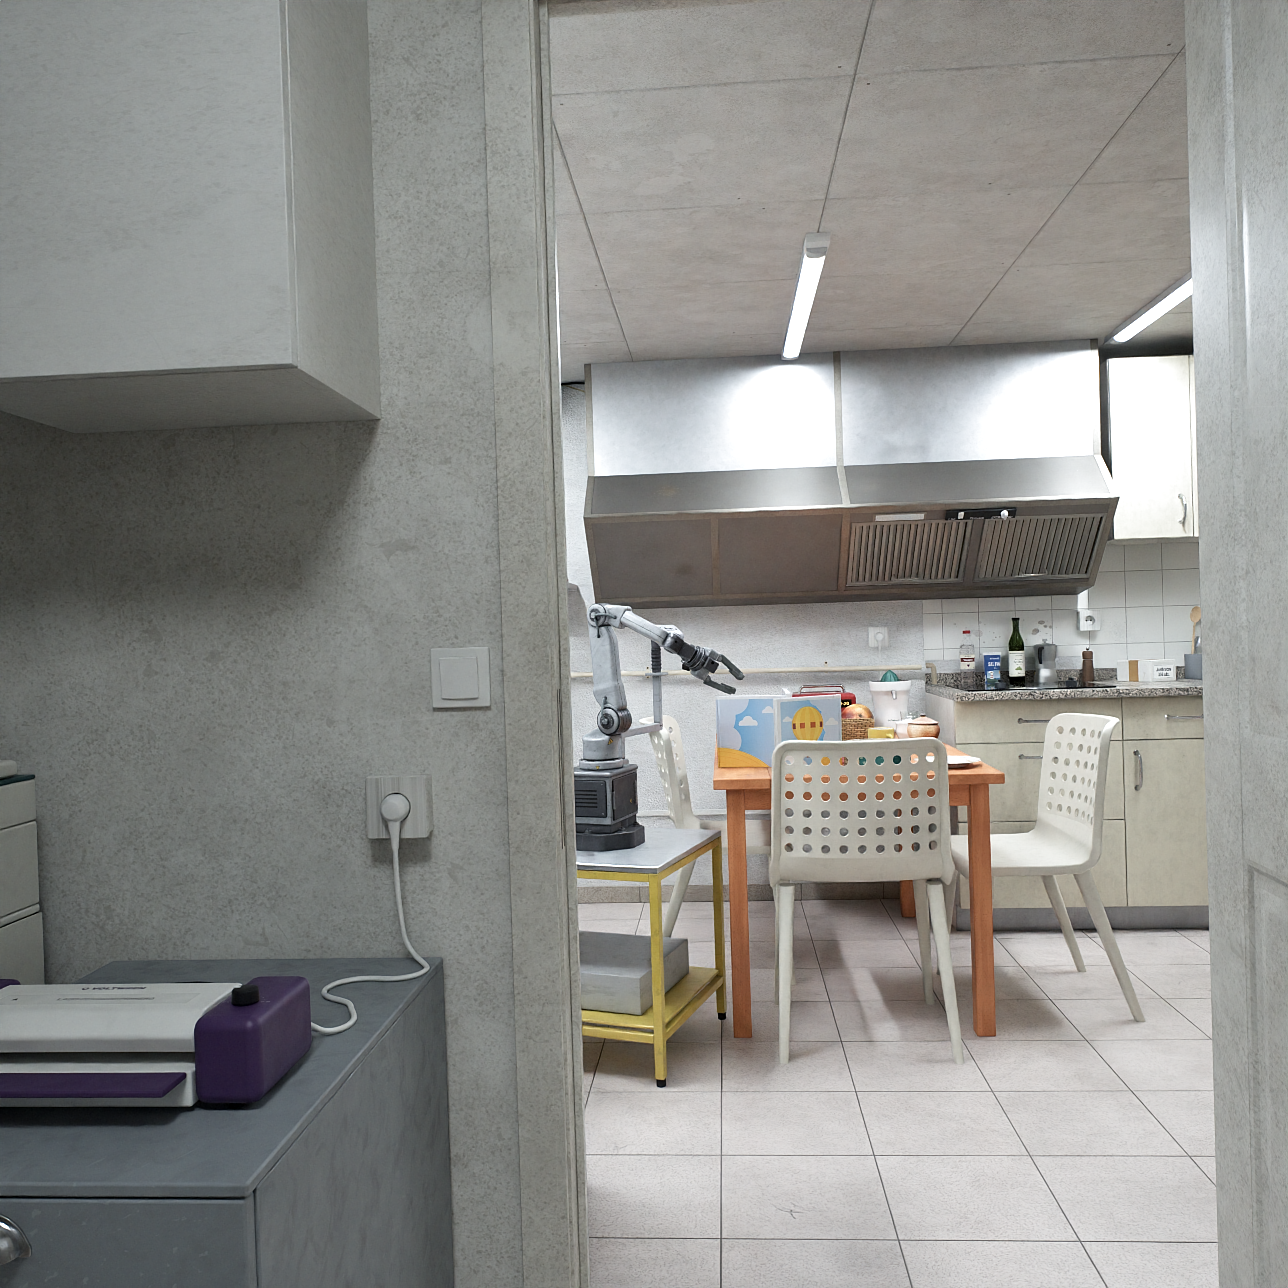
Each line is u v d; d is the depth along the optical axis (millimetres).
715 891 3246
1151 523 4232
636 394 4367
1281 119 1175
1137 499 4235
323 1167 1045
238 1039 1014
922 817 2957
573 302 3572
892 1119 2562
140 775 1542
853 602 4633
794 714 3137
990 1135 2466
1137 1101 2616
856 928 4196
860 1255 2012
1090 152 2551
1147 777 3993
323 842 1524
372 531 1514
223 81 1203
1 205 1223
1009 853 3365
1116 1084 2715
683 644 2981
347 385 1377
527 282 1484
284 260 1201
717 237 3025
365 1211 1158
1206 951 3776
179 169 1208
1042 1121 2527
